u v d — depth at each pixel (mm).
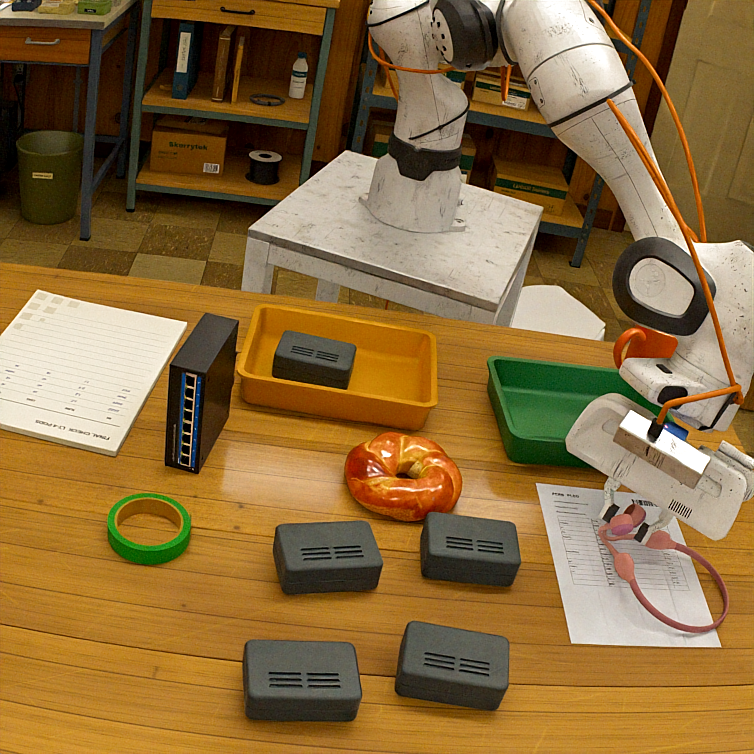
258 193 3110
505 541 884
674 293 856
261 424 1038
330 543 844
